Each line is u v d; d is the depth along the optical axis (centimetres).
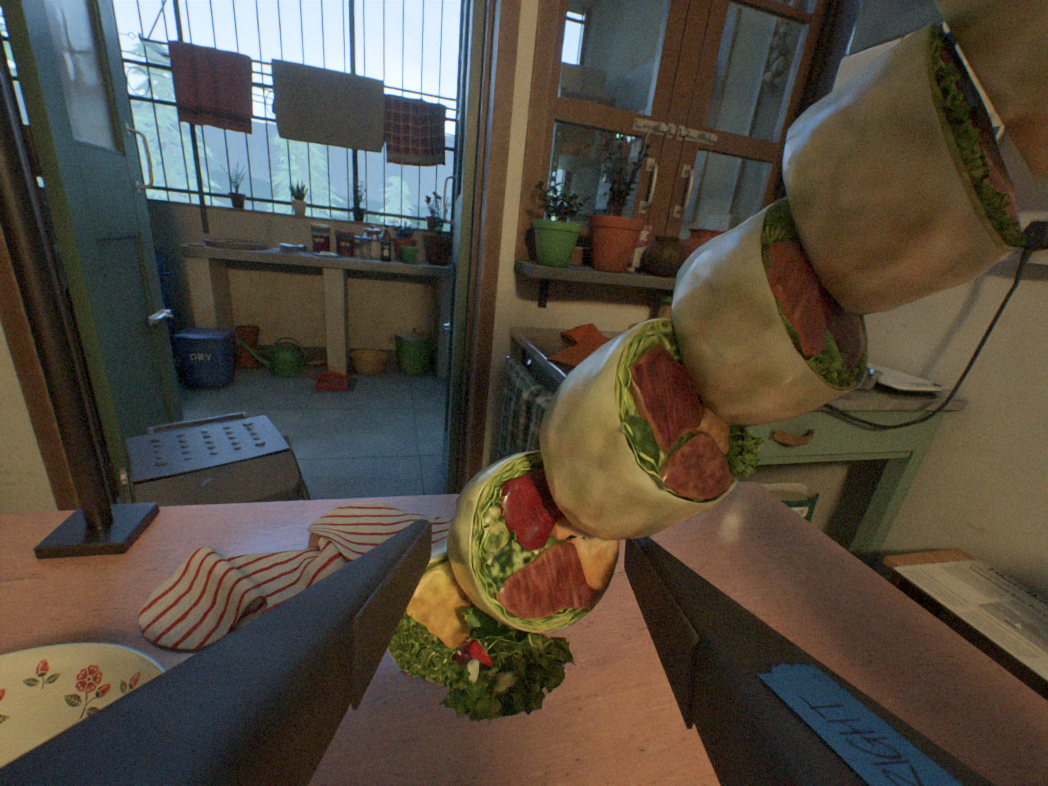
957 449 102.9
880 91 7.9
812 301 9.2
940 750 5.5
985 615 81.7
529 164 108.6
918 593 98.4
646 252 114.3
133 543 38.7
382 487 177.7
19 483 105.0
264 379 272.4
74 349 105.9
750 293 8.8
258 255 251.6
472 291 123.5
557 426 10.5
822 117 8.9
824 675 6.7
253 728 5.5
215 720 5.4
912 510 111.7
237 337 294.3
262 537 41.1
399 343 301.0
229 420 127.7
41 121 93.6
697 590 9.6
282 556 38.8
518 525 11.8
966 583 89.8
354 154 285.5
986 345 97.9
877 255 8.6
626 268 112.7
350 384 278.5
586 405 9.7
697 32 117.8
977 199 7.5
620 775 25.9
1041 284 89.7
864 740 5.5
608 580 12.8
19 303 92.2
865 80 8.3
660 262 111.3
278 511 44.8
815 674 6.8
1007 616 82.1
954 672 35.3
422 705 28.4
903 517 113.7
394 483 181.3
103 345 112.4
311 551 39.4
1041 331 89.7
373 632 8.9
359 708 27.8
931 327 107.9
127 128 128.3
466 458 136.8
